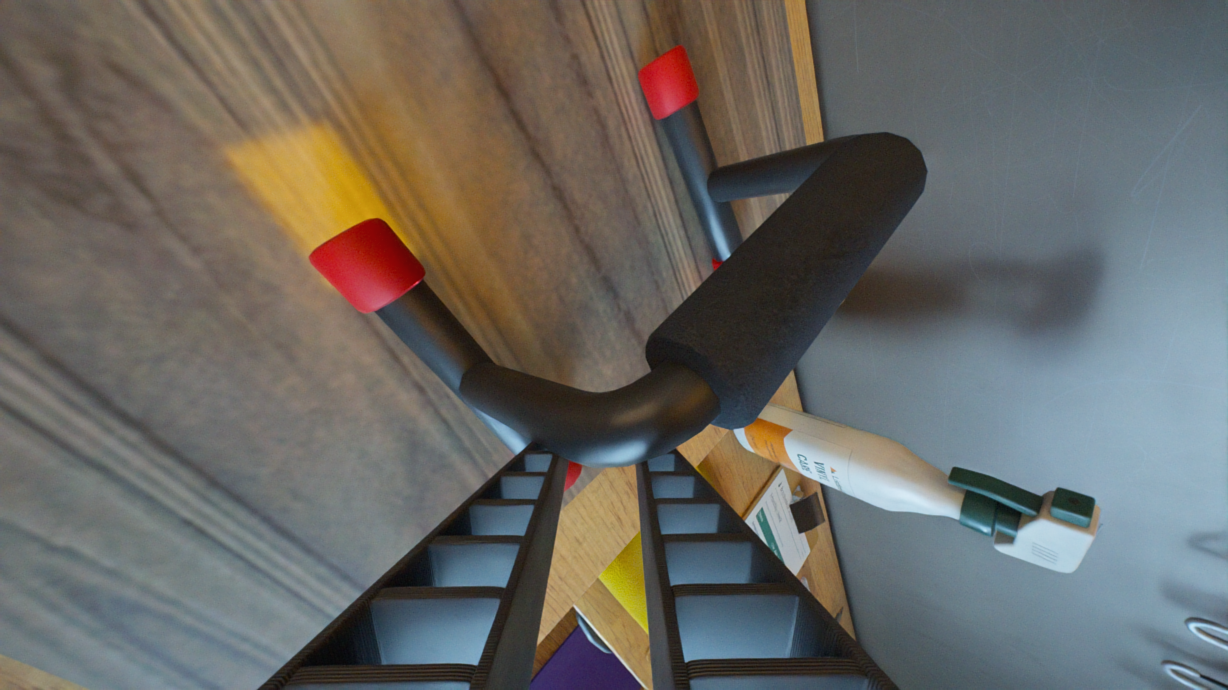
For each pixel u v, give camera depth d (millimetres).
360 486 151
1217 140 203
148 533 119
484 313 170
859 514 610
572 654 1398
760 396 80
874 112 300
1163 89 205
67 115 99
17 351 100
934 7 247
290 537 140
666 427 81
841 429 353
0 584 104
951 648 638
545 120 174
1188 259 232
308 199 129
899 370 413
